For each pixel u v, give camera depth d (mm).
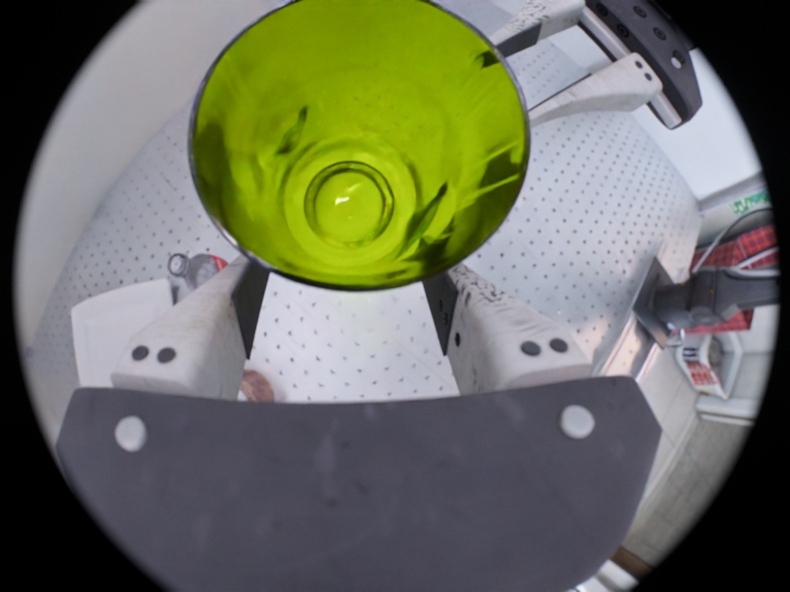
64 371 405
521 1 536
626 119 586
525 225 521
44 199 300
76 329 404
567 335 72
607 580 952
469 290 89
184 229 466
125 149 430
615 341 507
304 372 463
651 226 555
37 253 335
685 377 1357
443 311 102
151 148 473
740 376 1092
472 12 580
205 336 66
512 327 73
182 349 59
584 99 116
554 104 120
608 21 106
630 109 125
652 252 548
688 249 565
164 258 457
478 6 584
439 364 483
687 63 90
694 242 571
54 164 286
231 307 82
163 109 449
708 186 531
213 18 373
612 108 127
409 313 499
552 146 547
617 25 103
